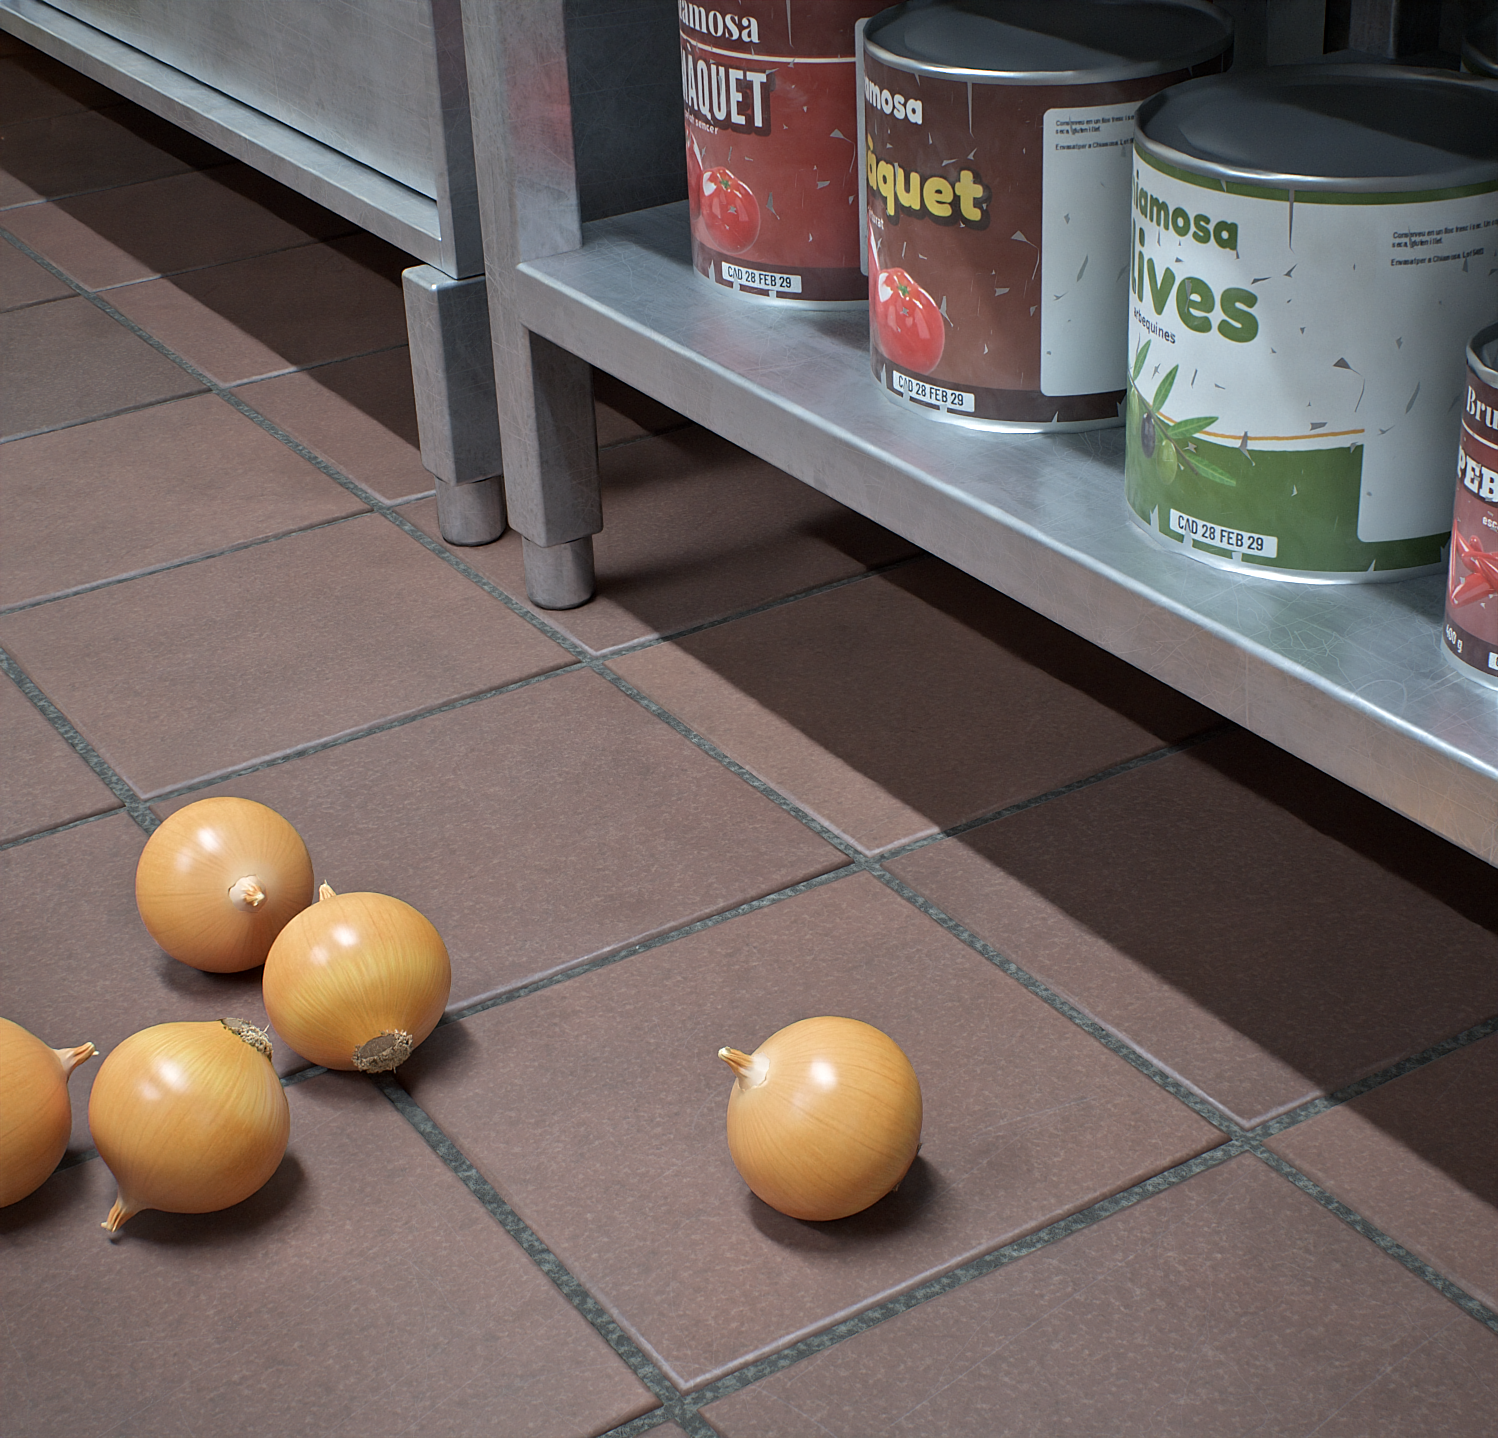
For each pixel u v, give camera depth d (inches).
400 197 59.65
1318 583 38.02
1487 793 33.25
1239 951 43.93
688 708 52.46
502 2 50.30
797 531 59.75
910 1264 37.28
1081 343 42.77
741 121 48.26
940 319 43.32
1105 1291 36.62
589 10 56.02
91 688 54.37
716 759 50.58
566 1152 39.91
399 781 50.31
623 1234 38.15
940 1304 36.55
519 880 46.92
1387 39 63.28
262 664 55.00
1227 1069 41.04
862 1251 37.58
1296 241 35.85
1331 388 36.64
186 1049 37.85
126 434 66.93
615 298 50.47
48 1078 38.59
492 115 51.65
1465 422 34.28
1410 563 37.88
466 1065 42.02
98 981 44.66
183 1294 37.42
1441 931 44.20
